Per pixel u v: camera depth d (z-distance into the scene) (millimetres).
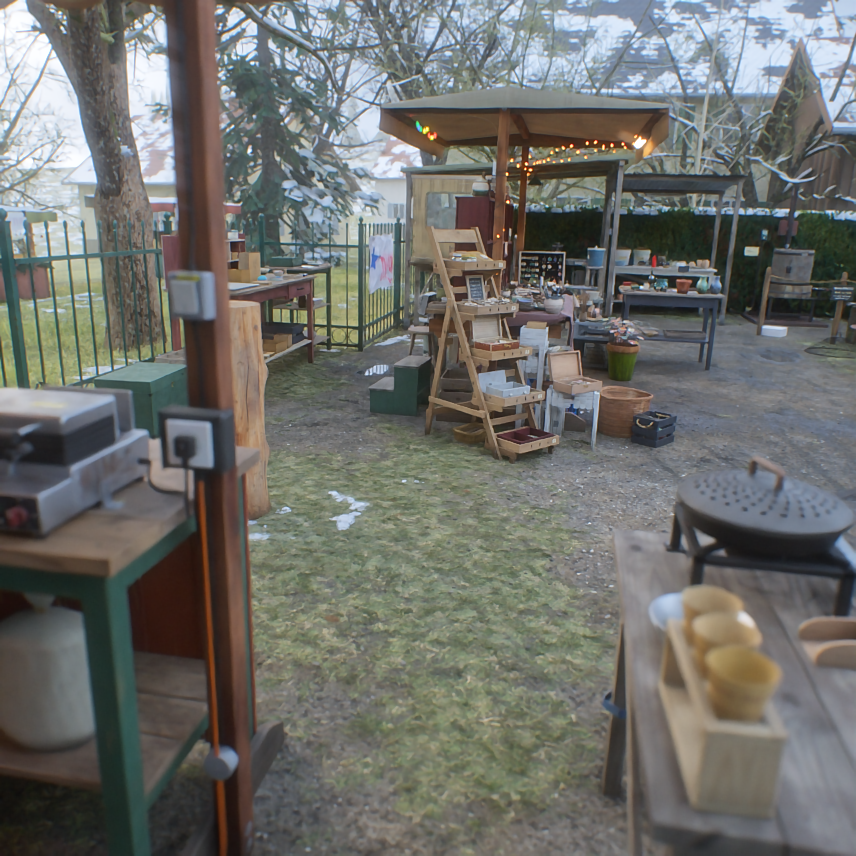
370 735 2154
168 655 1889
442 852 1765
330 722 2205
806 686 1226
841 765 1049
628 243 12448
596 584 3084
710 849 936
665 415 5122
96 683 1324
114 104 7432
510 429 5282
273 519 3648
